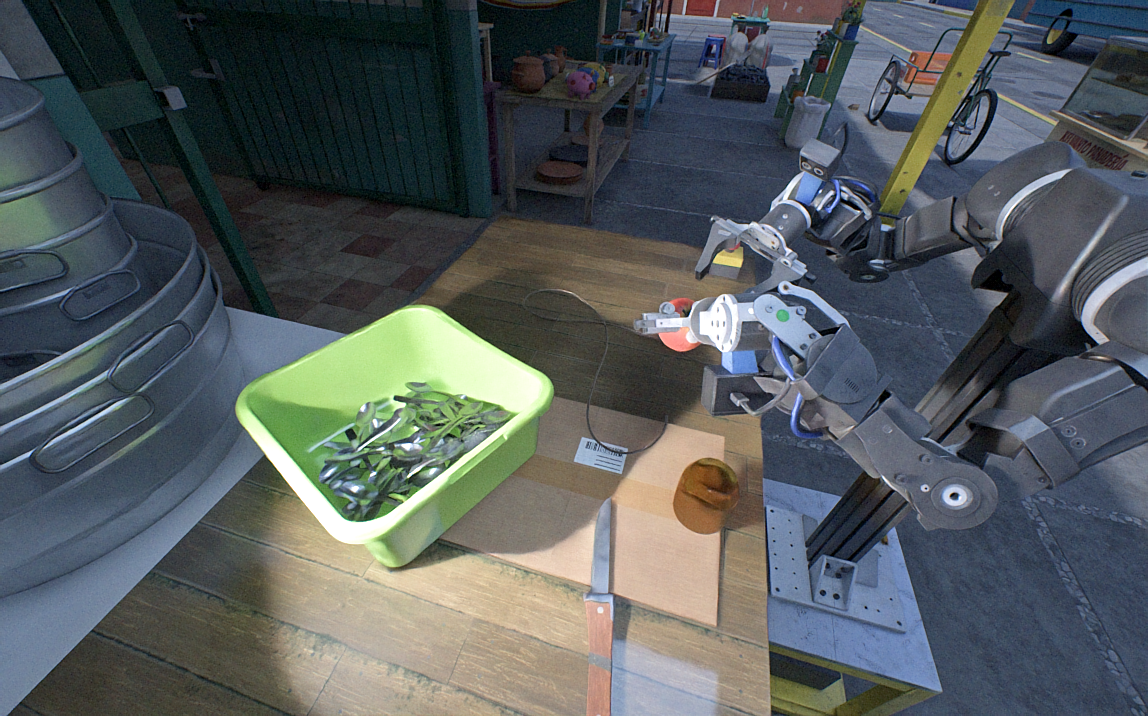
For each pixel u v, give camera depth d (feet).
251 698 1.524
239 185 11.362
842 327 1.304
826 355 1.275
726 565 1.922
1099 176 1.406
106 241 1.909
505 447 1.916
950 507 1.247
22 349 1.812
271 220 9.982
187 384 2.118
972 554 4.777
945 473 1.238
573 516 2.051
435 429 2.212
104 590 2.000
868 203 2.193
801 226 2.068
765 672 1.635
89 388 1.696
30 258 1.678
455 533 1.970
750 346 1.406
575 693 1.567
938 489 1.244
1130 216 1.306
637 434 2.421
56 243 1.716
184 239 2.521
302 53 9.207
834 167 1.889
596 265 3.777
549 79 9.745
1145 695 3.882
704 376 1.585
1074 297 1.418
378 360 2.385
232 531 1.954
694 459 2.312
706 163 13.947
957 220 2.033
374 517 1.886
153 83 4.070
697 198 11.820
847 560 2.835
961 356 1.946
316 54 9.140
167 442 2.099
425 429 2.293
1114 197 1.320
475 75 8.570
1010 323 1.707
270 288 8.002
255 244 9.157
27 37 2.980
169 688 1.536
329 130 10.140
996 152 15.990
